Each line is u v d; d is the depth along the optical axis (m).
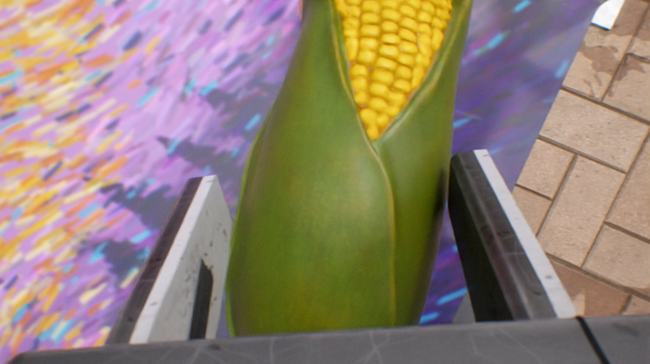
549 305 0.075
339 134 0.113
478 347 0.059
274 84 0.306
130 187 0.318
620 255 0.976
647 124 0.962
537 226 0.986
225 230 0.129
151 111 0.314
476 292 0.102
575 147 0.973
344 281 0.109
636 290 0.977
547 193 0.982
